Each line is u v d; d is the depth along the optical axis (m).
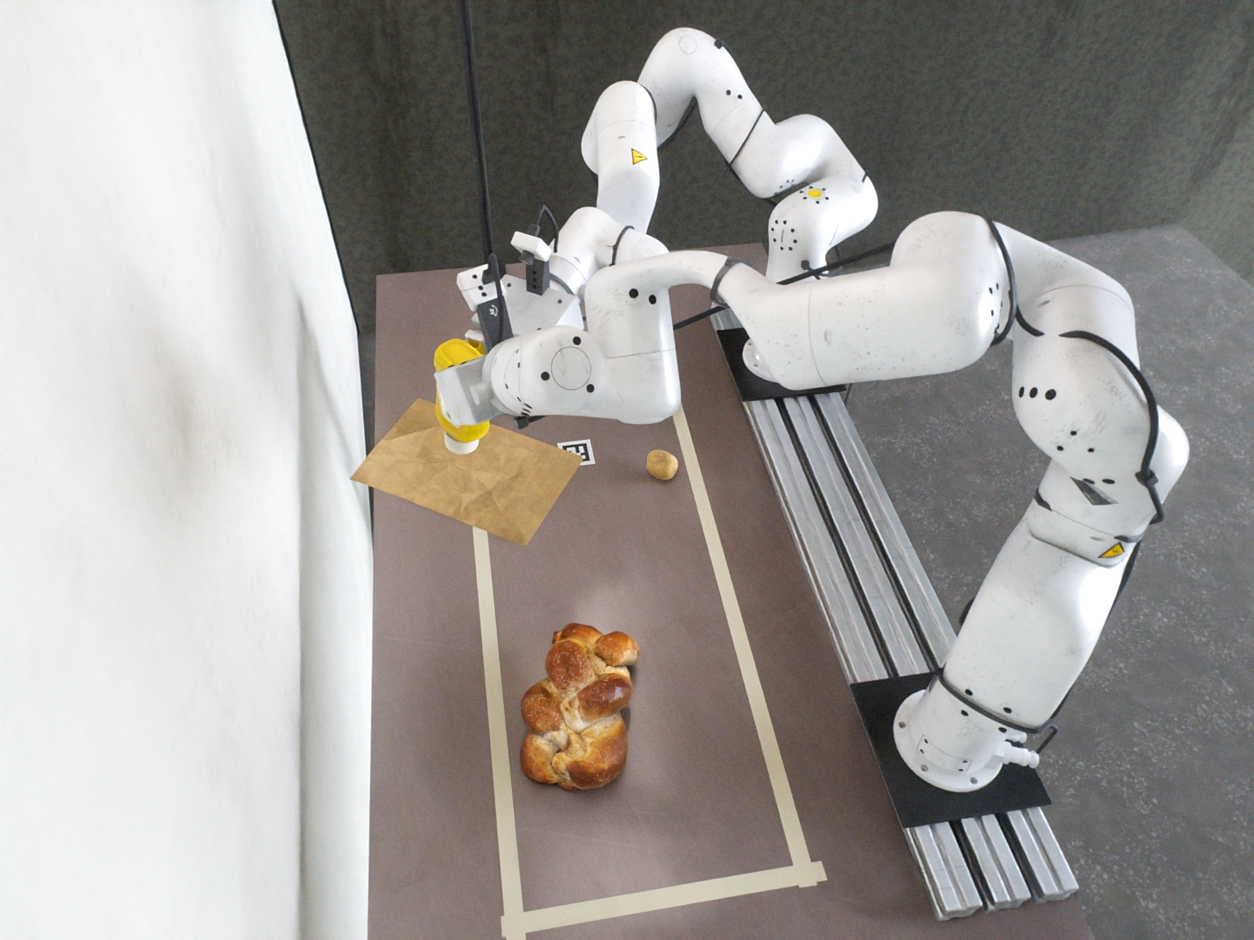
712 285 0.708
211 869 0.748
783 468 1.364
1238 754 1.981
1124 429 0.608
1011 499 2.457
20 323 0.568
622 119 1.225
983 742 0.966
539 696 1.080
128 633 0.655
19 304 0.572
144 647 0.681
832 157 1.334
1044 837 1.003
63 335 0.629
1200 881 1.803
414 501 1.359
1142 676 2.104
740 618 1.232
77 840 0.532
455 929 0.968
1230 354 2.873
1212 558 2.335
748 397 1.458
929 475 2.510
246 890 0.830
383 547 1.303
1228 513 2.436
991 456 2.562
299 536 1.356
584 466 1.414
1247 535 2.387
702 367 1.574
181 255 0.965
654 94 1.315
